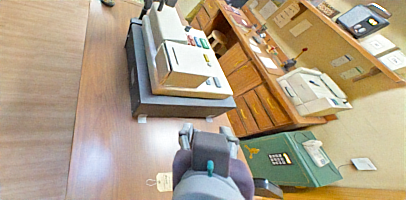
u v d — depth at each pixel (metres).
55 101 1.283
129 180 0.391
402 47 1.004
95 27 0.644
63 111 1.265
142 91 0.415
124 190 0.376
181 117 0.562
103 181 0.369
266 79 1.357
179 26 0.454
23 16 1.618
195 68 0.369
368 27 1.054
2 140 1.023
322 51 1.362
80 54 1.633
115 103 0.492
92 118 0.439
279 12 1.706
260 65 1.413
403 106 0.990
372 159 1.091
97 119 0.443
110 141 0.424
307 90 1.143
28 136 1.088
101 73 0.533
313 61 1.416
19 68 1.316
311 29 1.440
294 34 1.561
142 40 0.533
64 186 1.017
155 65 0.423
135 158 0.425
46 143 1.106
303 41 1.493
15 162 0.990
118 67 0.576
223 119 0.639
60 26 1.735
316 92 1.121
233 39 2.233
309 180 1.078
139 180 0.400
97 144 0.408
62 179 1.033
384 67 0.942
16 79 1.260
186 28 0.584
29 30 1.554
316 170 1.122
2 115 1.096
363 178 1.123
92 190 0.352
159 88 0.390
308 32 1.460
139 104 0.406
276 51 1.653
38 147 1.076
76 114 0.429
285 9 1.648
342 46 1.252
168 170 0.442
